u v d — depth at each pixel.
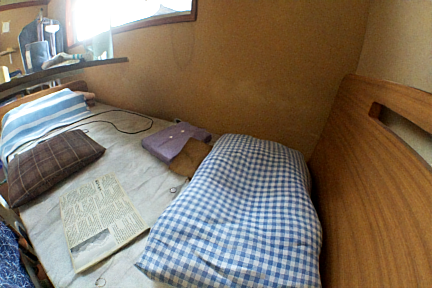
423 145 0.143
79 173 0.445
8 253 0.132
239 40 0.598
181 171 0.500
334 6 0.375
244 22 0.551
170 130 0.677
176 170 0.501
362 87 0.309
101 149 0.506
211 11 0.574
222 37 0.619
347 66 0.464
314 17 0.432
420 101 0.119
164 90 0.896
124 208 0.356
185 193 0.327
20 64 1.060
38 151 0.370
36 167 0.318
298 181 0.360
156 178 0.480
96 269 0.221
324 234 0.317
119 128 0.759
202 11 0.587
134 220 0.332
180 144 0.581
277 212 0.296
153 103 0.985
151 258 0.214
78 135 0.521
